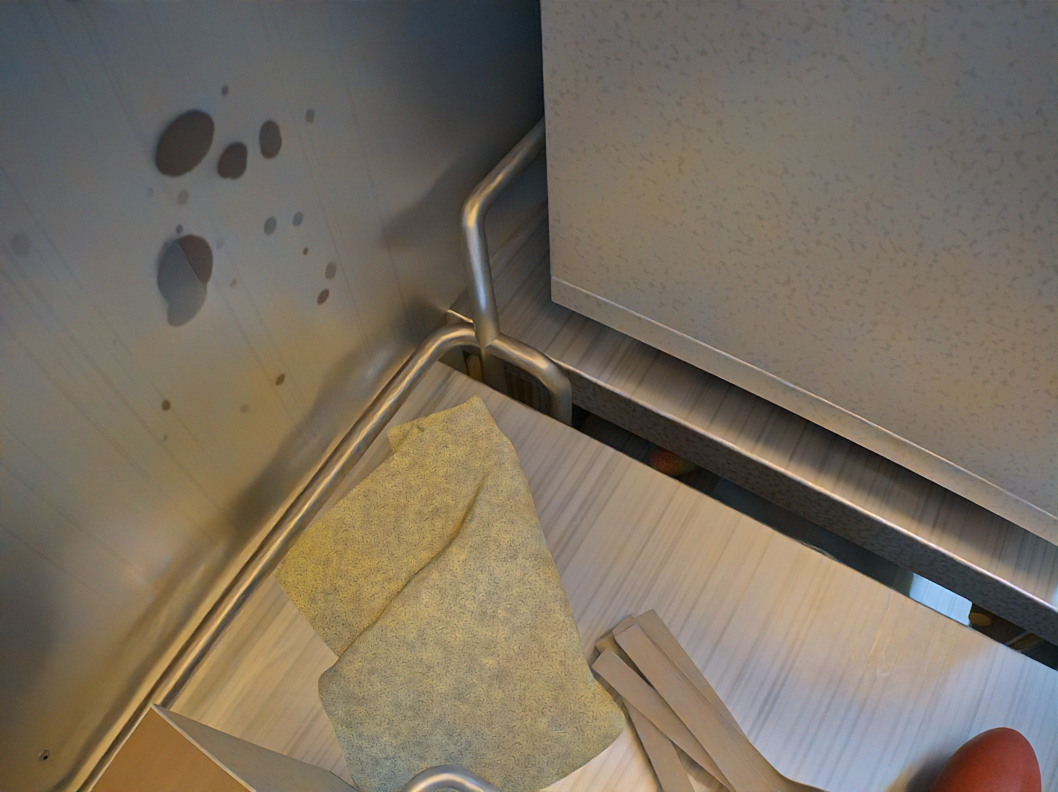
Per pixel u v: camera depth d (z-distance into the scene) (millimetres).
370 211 388
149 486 329
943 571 419
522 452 457
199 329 316
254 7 257
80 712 340
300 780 254
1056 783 328
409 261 444
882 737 356
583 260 431
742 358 419
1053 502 351
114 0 205
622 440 912
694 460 486
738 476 471
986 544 406
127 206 253
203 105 261
